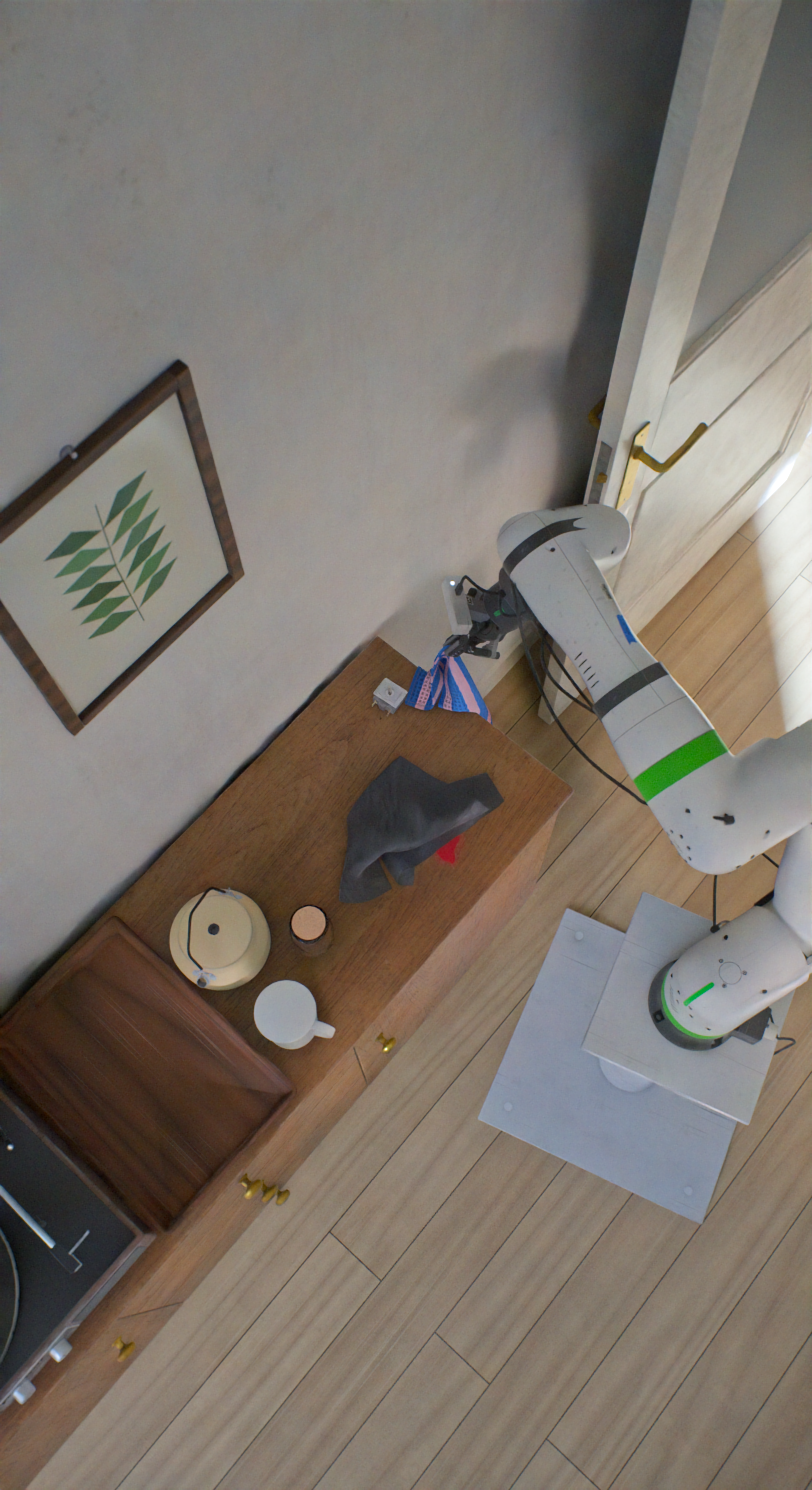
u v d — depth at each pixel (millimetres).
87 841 1717
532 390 1971
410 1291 2466
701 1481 2339
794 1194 2534
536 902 2771
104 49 884
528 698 2963
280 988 1740
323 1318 2447
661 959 2040
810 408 2821
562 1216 2519
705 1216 2518
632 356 1710
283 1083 1758
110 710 1526
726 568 3099
